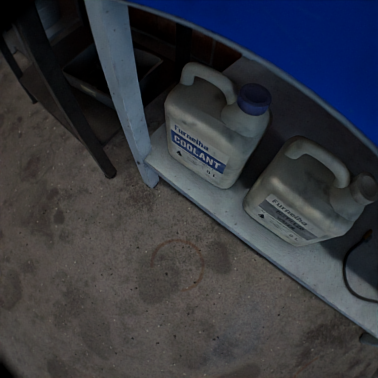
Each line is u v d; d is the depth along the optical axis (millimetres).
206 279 762
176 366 662
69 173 798
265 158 648
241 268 785
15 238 695
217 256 787
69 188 783
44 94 665
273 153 656
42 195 759
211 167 516
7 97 855
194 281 756
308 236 476
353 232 622
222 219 587
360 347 737
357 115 142
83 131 520
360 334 754
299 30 119
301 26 115
